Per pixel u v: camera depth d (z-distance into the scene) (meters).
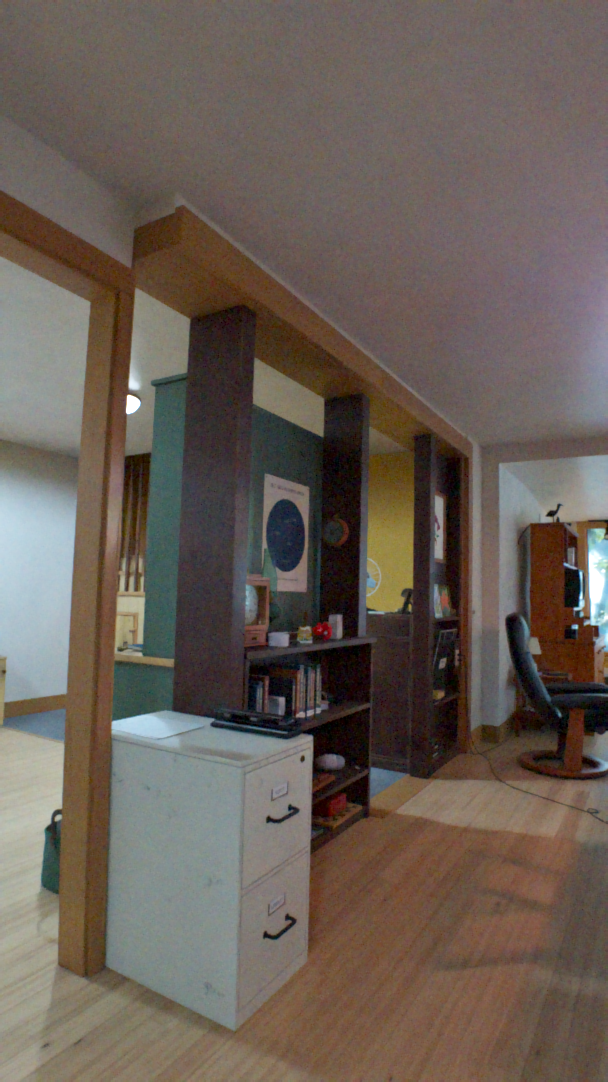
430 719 3.845
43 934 1.930
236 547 2.166
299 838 1.818
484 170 1.731
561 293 2.435
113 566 1.844
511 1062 1.422
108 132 1.614
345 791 3.167
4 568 5.176
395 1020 1.579
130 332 1.918
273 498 2.924
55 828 2.358
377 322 2.771
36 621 5.438
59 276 1.781
